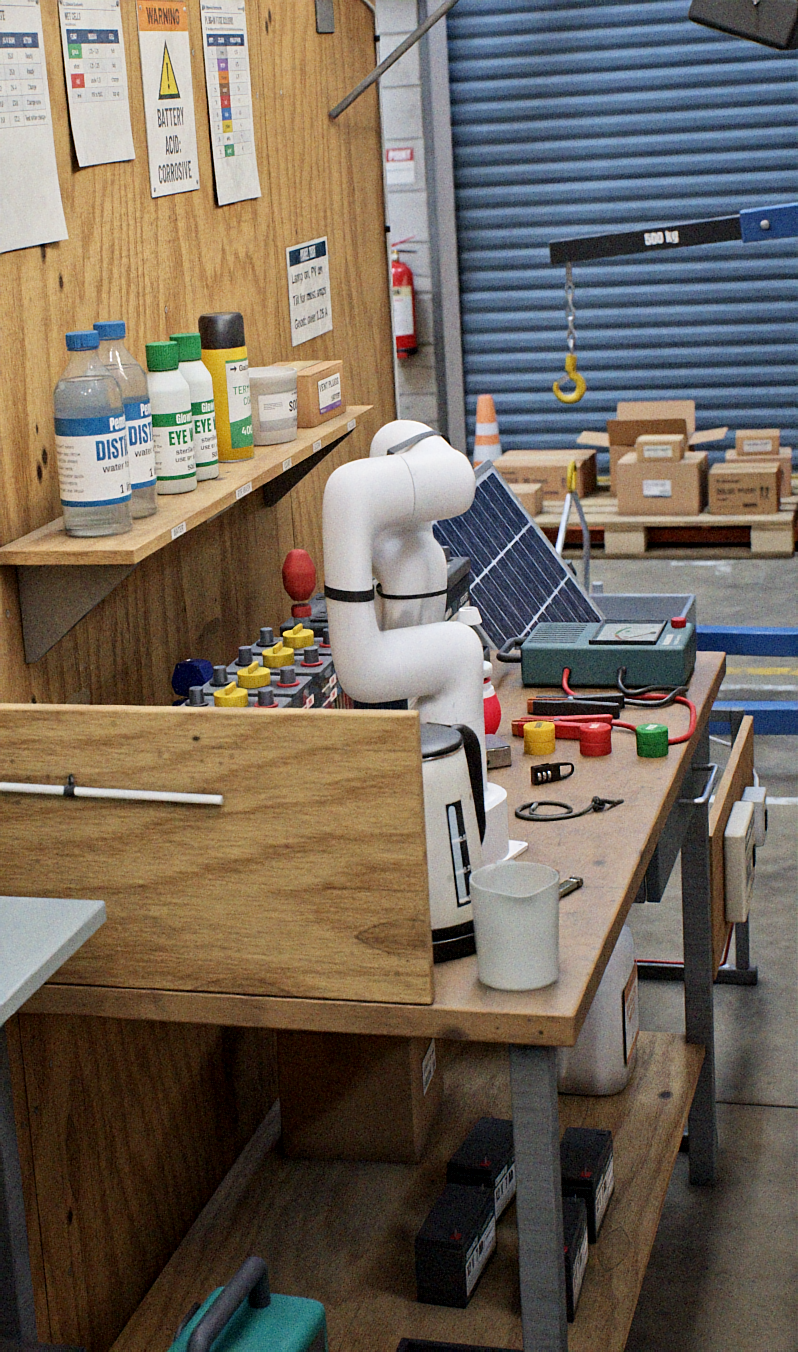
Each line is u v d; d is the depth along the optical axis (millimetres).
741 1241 3450
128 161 2971
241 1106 3449
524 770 2944
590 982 2268
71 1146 2803
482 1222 2913
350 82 4012
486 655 3451
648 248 5760
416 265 9662
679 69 9082
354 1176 3219
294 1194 3179
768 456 8436
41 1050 2711
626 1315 2811
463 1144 3089
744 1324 3224
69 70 2769
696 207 9176
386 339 4265
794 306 9145
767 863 5055
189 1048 3220
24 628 2647
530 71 9267
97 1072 2884
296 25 3695
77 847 2293
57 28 2741
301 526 3737
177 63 3143
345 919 2222
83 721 2256
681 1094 3401
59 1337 2769
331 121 3897
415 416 9827
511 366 9555
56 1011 2348
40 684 2702
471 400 9632
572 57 9205
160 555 3095
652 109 9149
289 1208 3141
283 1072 3259
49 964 2095
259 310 3514
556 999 2212
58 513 2752
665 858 2957
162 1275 2986
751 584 7735
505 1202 3074
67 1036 2788
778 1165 3678
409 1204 3128
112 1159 2936
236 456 3067
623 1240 2991
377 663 2505
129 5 2972
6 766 2295
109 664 2916
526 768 2952
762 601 7483
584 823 2721
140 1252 3036
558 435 9561
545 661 3316
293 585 2960
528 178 9364
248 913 2253
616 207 9274
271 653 2780
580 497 8703
